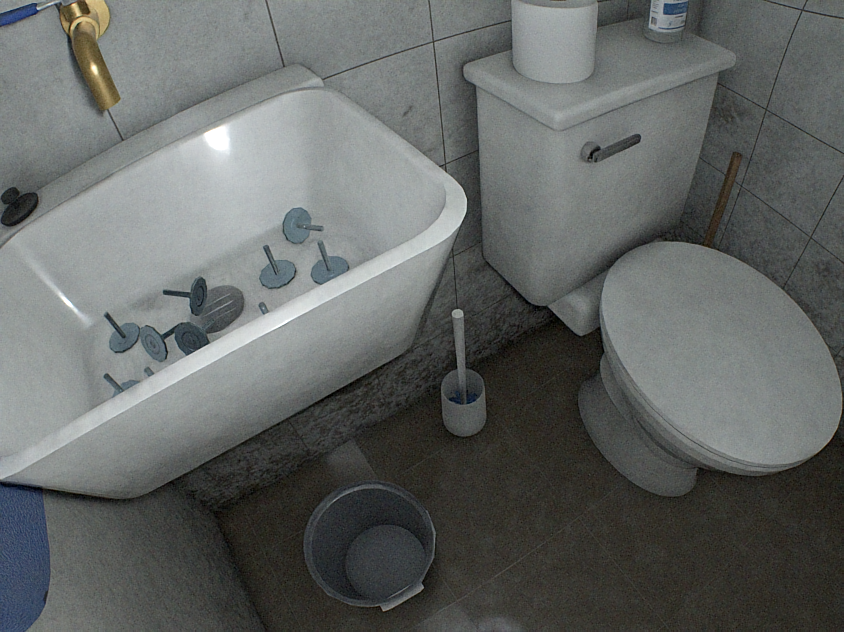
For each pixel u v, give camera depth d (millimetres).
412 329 403
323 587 776
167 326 472
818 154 752
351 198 499
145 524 679
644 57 616
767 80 774
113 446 287
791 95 745
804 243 872
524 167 653
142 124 485
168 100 484
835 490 887
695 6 797
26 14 301
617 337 734
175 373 274
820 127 724
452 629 866
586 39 531
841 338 868
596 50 635
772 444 585
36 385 361
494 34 643
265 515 1055
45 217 411
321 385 389
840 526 838
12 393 323
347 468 1109
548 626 844
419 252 315
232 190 498
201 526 927
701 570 853
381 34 565
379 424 1170
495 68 614
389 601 746
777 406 618
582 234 736
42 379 374
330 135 492
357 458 1122
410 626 879
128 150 458
